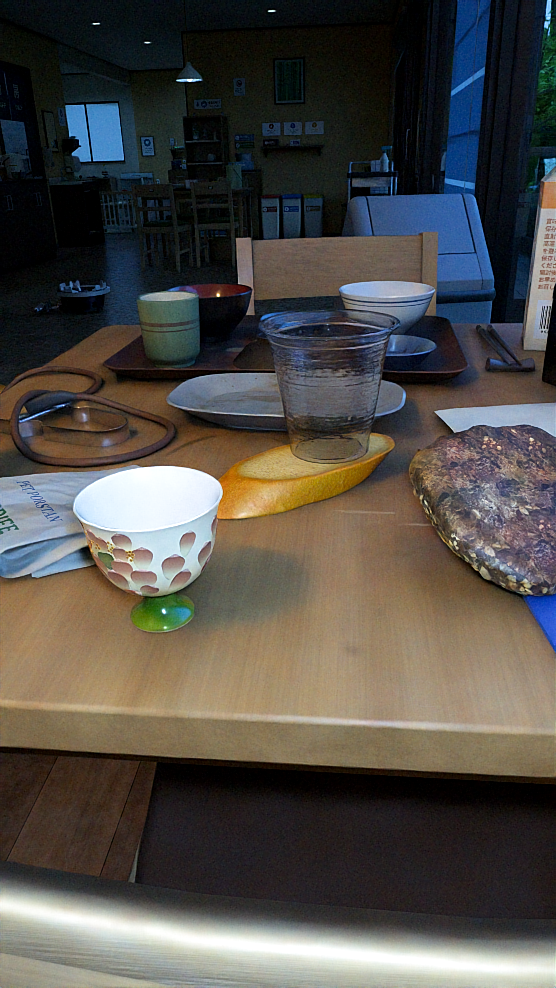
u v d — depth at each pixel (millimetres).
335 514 449
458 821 550
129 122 12261
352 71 8622
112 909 136
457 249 1757
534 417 566
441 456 381
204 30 8558
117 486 348
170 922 133
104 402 628
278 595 367
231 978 124
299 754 293
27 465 537
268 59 8650
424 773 349
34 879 142
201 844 537
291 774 597
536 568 338
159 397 687
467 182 2730
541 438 407
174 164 12243
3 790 1138
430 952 127
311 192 9287
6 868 144
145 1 6992
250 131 9031
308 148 9055
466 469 377
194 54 8702
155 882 509
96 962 127
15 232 7017
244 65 8704
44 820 1083
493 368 737
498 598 359
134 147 12435
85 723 297
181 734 294
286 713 288
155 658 322
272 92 8808
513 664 312
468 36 2764
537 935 129
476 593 364
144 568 307
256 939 130
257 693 299
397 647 325
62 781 1152
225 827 551
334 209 9354
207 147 9147
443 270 1736
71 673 314
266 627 341
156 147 12401
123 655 324
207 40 8621
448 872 510
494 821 549
